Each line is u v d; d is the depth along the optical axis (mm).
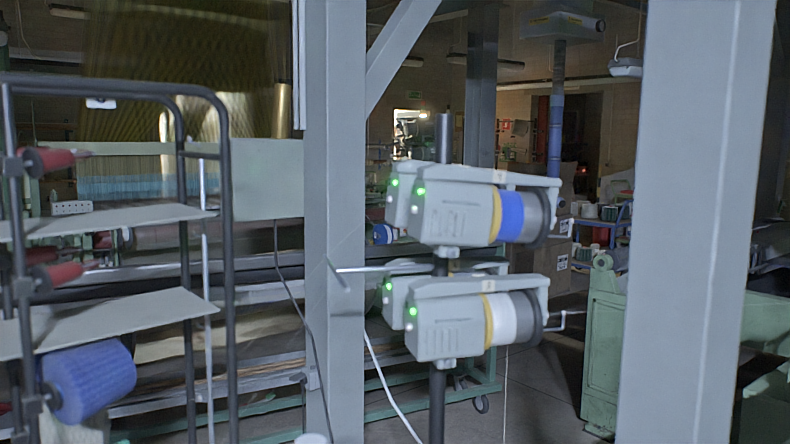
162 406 2534
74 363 1285
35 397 1249
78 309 1546
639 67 3622
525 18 4783
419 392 3701
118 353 1366
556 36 4696
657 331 1257
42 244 4017
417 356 1473
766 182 5242
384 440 3113
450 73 11194
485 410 3376
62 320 1461
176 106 1670
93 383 1291
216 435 3141
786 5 4959
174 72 4804
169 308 1539
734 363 1293
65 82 1211
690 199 1179
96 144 4437
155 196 4816
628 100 8531
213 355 4268
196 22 4887
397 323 1706
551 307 5588
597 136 13934
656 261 1245
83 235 3280
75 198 7409
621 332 3051
